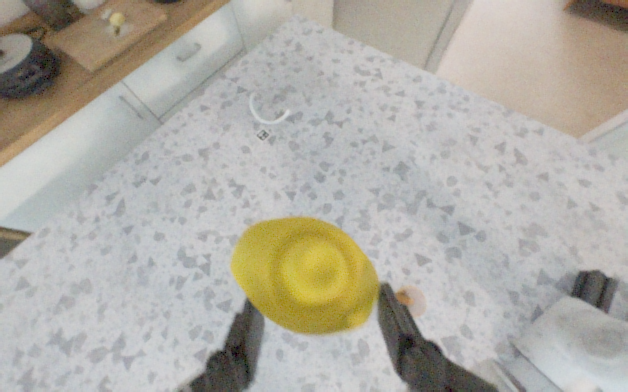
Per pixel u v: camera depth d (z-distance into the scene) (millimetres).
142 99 919
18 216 817
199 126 757
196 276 577
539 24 2031
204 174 687
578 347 259
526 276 534
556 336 295
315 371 489
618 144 1231
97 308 562
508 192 612
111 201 670
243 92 802
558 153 647
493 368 343
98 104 816
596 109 1668
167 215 644
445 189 626
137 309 556
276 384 484
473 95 740
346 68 817
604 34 1942
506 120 697
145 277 583
